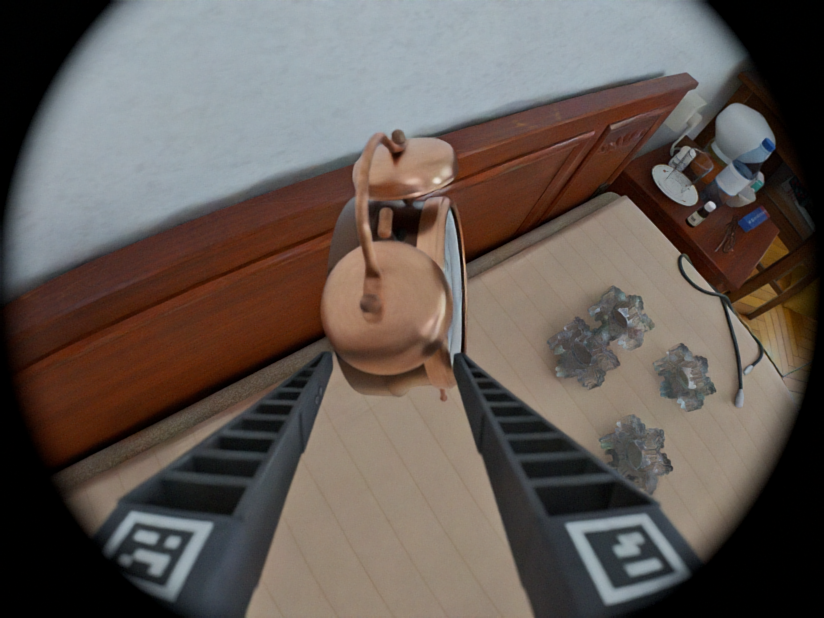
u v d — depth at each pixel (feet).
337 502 1.343
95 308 0.765
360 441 1.465
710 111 3.373
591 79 1.549
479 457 1.508
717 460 1.641
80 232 0.778
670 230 2.629
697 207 2.666
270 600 1.138
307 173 1.086
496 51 1.090
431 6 0.835
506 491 0.274
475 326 1.801
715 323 2.073
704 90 2.655
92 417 1.170
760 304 4.543
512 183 1.612
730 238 2.392
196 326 1.117
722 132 2.519
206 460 0.263
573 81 1.483
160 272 0.809
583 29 1.215
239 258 0.974
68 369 0.893
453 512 1.387
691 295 2.148
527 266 2.036
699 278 2.245
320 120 0.951
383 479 1.410
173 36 0.583
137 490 0.213
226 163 0.890
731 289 2.352
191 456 0.262
